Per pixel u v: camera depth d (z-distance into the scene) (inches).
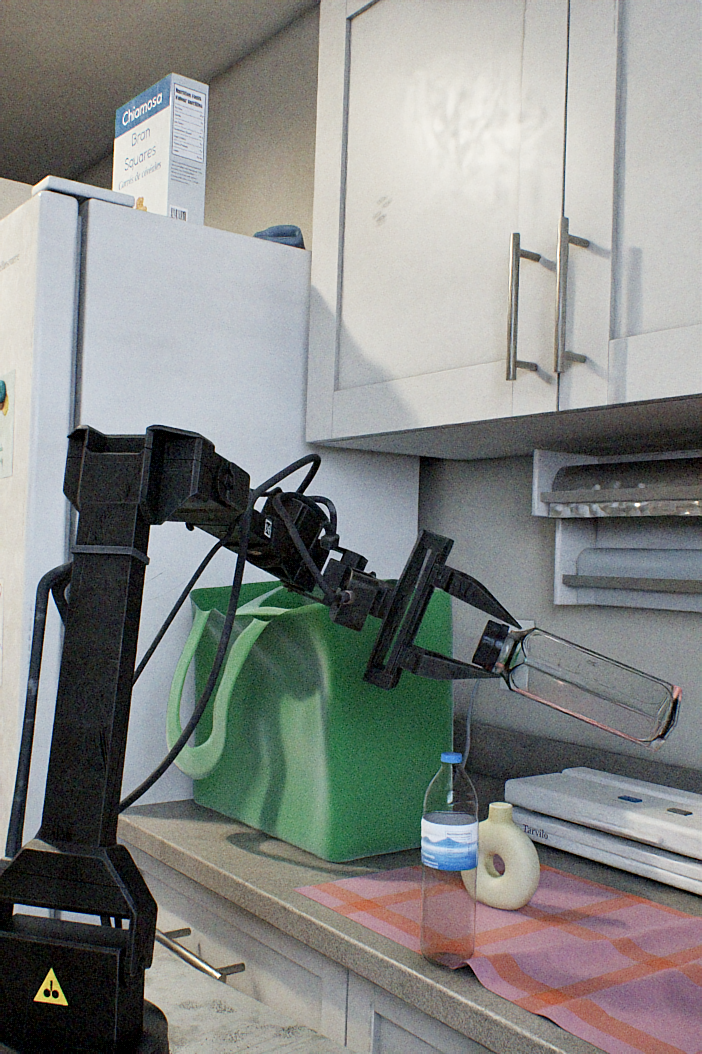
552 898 42.77
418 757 49.55
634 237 43.86
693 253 41.46
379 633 37.20
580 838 48.51
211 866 46.03
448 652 50.67
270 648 50.98
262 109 94.25
